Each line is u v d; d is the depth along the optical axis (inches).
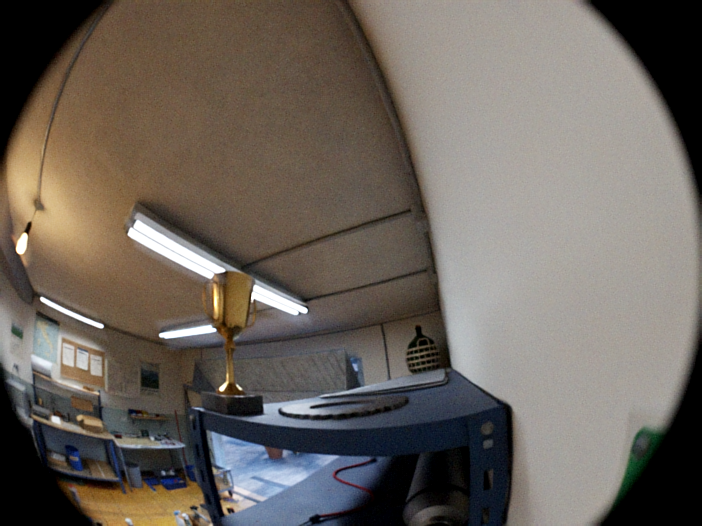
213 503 7.67
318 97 17.40
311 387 97.45
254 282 16.82
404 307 81.34
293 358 90.41
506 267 5.42
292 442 8.39
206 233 32.93
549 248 2.91
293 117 19.00
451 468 10.23
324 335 100.63
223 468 88.59
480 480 4.90
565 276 2.52
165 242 27.40
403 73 8.44
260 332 97.41
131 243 30.76
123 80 8.78
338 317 83.67
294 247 39.59
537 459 2.97
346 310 76.61
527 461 3.56
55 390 33.11
